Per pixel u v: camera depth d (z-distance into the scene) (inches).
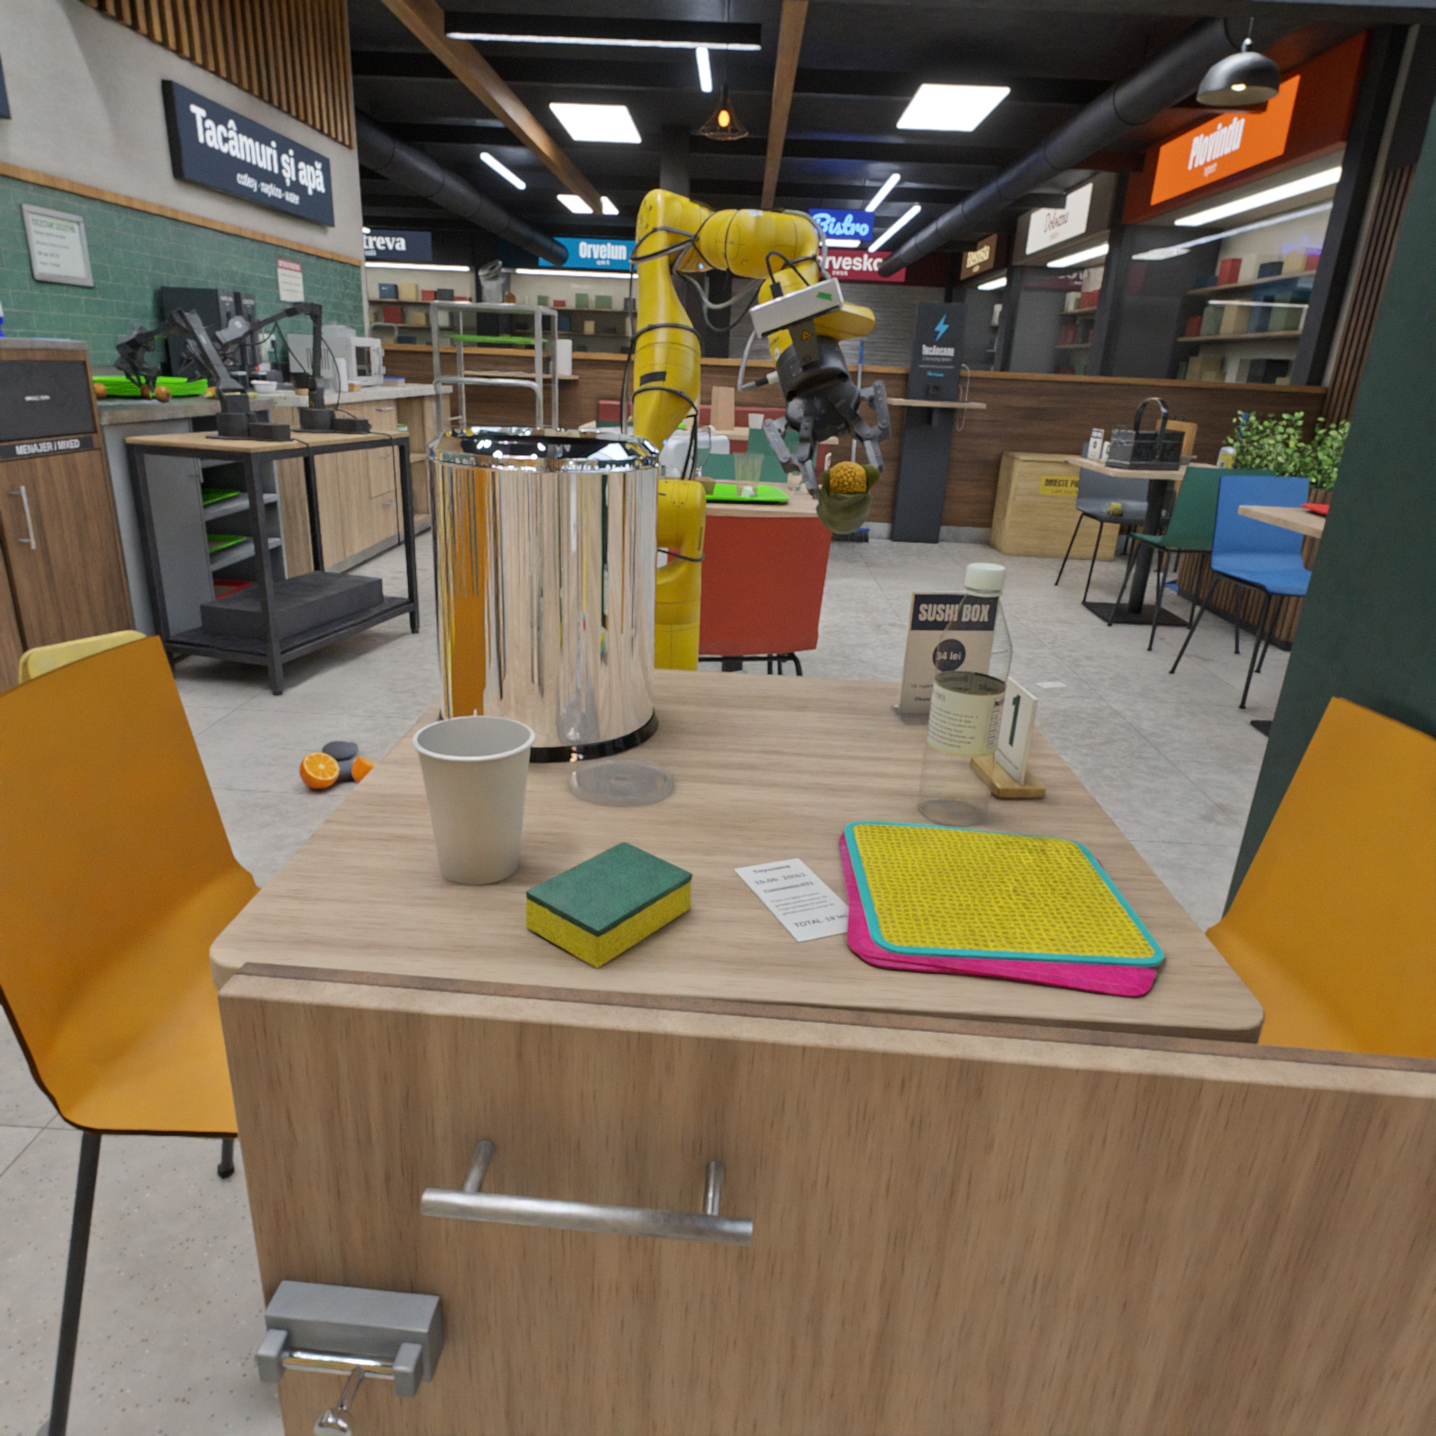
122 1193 53.48
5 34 131.45
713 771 38.09
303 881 28.94
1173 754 123.97
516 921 27.40
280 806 99.00
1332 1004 40.22
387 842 31.45
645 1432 22.69
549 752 38.10
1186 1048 18.99
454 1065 19.44
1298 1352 20.37
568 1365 22.12
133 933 41.42
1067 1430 21.65
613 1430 22.74
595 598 36.74
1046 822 35.03
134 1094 36.01
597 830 32.90
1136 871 31.82
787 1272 20.67
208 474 164.45
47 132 140.22
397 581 196.98
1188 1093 18.39
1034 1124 18.89
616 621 37.65
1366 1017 38.18
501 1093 19.60
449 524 36.33
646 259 51.30
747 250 43.62
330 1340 21.16
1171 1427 21.38
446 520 36.41
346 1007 19.16
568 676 37.33
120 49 155.19
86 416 116.58
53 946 36.31
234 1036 19.61
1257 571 149.81
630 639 38.51
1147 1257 19.81
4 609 104.79
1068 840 33.25
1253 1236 19.42
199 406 138.75
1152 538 176.17
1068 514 252.33
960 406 246.83
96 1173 36.90
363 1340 21.09
